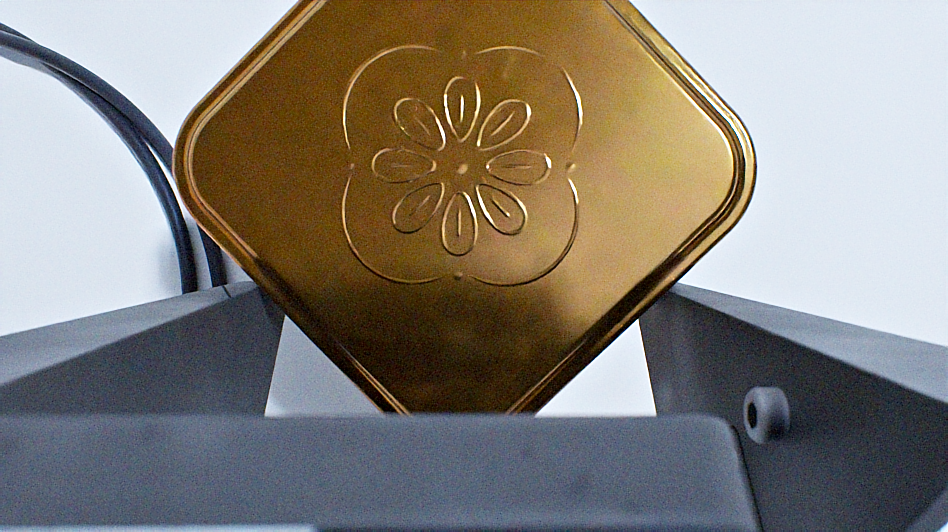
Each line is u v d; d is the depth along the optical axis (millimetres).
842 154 203
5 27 206
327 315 127
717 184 123
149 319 95
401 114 125
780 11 202
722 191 123
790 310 107
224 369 114
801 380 79
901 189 203
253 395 130
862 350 76
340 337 127
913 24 201
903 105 202
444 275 126
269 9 207
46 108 210
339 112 125
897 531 61
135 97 209
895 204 203
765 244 205
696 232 124
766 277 206
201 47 208
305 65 125
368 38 124
